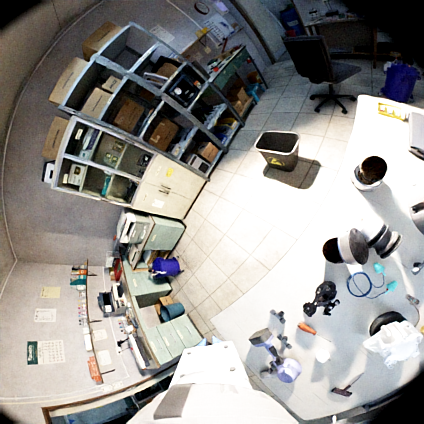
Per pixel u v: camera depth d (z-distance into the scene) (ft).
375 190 0.550
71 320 3.059
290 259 1.162
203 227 5.486
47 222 3.710
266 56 3.023
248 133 4.558
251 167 4.268
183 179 4.945
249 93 4.051
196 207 6.095
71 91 1.367
